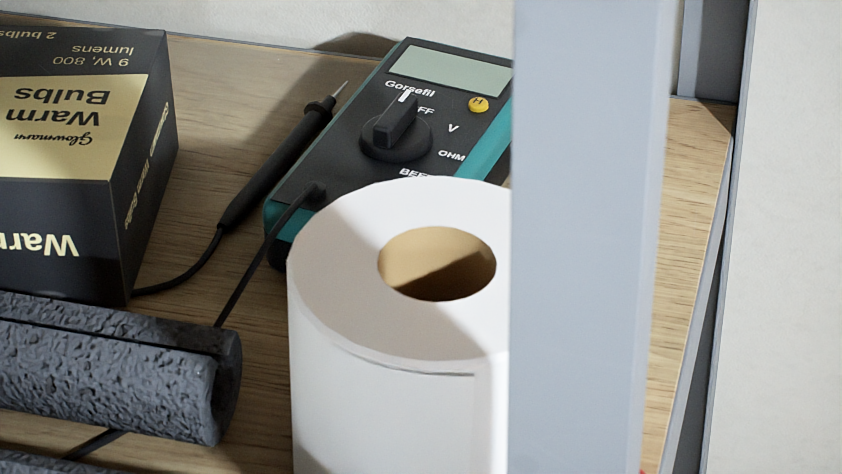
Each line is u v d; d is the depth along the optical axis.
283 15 0.957
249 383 0.755
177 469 0.718
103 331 0.729
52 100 0.797
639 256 0.468
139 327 0.728
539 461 0.521
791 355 1.010
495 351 0.617
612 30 0.430
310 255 0.654
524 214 0.469
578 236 0.469
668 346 0.768
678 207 0.841
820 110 0.912
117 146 0.768
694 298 0.792
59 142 0.771
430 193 0.683
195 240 0.828
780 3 0.882
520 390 0.506
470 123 0.832
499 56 0.876
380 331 0.624
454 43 0.941
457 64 0.868
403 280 0.679
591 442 0.512
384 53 0.956
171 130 0.862
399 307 0.633
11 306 0.740
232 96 0.916
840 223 0.950
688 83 0.907
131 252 0.791
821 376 1.014
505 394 0.627
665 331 0.776
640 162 0.451
